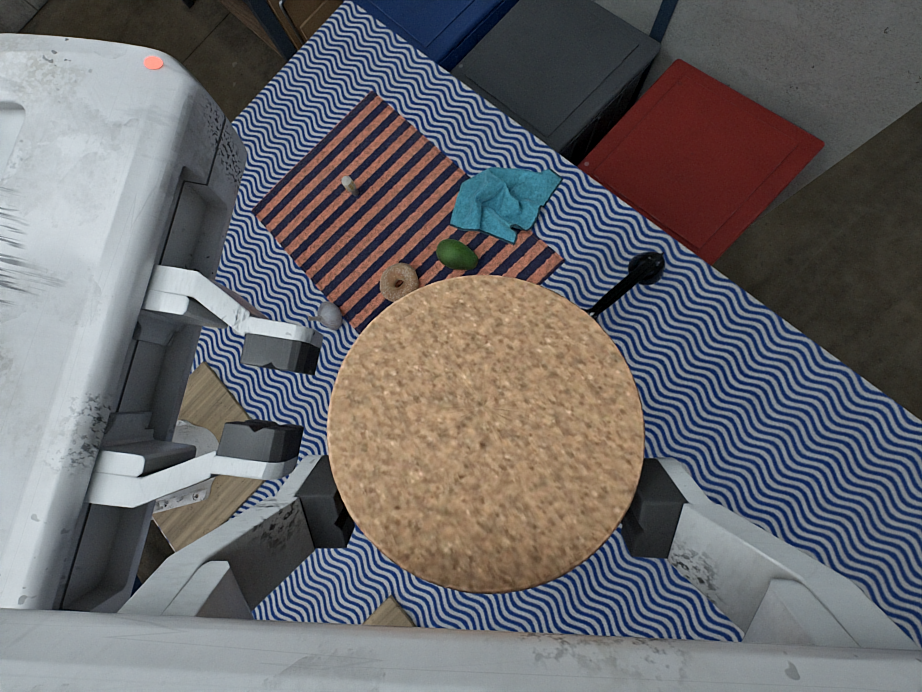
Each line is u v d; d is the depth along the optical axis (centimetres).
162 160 9.7
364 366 8.4
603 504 7.1
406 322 8.8
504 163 72.0
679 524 7.4
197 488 69.5
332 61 82.8
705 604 56.1
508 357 8.3
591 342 8.4
